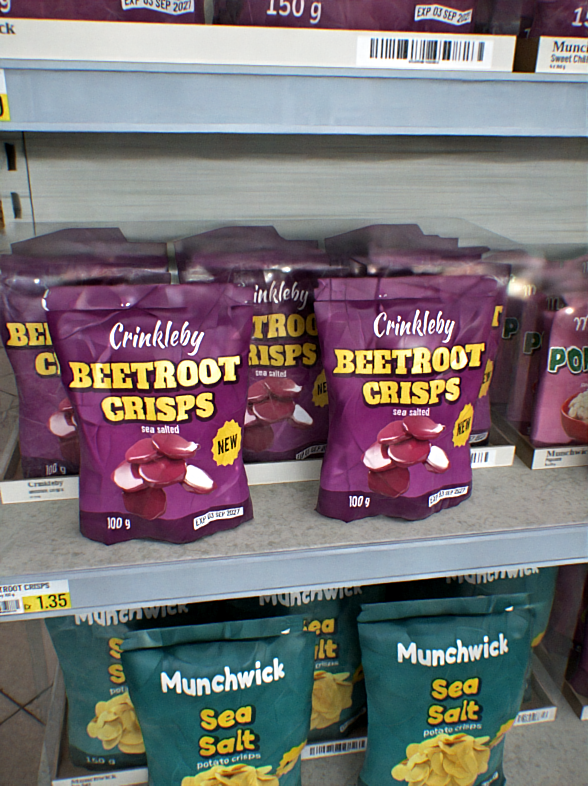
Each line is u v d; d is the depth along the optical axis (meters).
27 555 0.556
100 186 0.784
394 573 0.595
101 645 0.726
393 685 0.689
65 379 0.519
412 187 0.847
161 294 0.524
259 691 0.656
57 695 0.901
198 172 0.797
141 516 0.555
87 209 0.791
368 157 0.824
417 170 0.840
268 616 0.756
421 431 0.576
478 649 0.688
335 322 0.546
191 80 0.424
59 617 0.716
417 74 0.443
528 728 0.867
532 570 0.808
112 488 0.550
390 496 0.591
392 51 0.459
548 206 0.887
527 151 0.855
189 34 0.436
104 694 0.741
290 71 0.430
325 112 0.445
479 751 0.731
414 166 0.838
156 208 0.804
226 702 0.650
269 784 0.698
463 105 0.458
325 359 0.556
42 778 0.792
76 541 0.574
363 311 0.550
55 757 0.791
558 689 0.925
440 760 0.719
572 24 0.488
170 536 0.564
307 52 0.451
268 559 0.563
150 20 0.447
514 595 0.704
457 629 0.685
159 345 0.516
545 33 0.497
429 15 0.470
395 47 0.459
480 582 0.787
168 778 0.676
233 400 0.546
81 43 0.427
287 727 0.670
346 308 0.547
